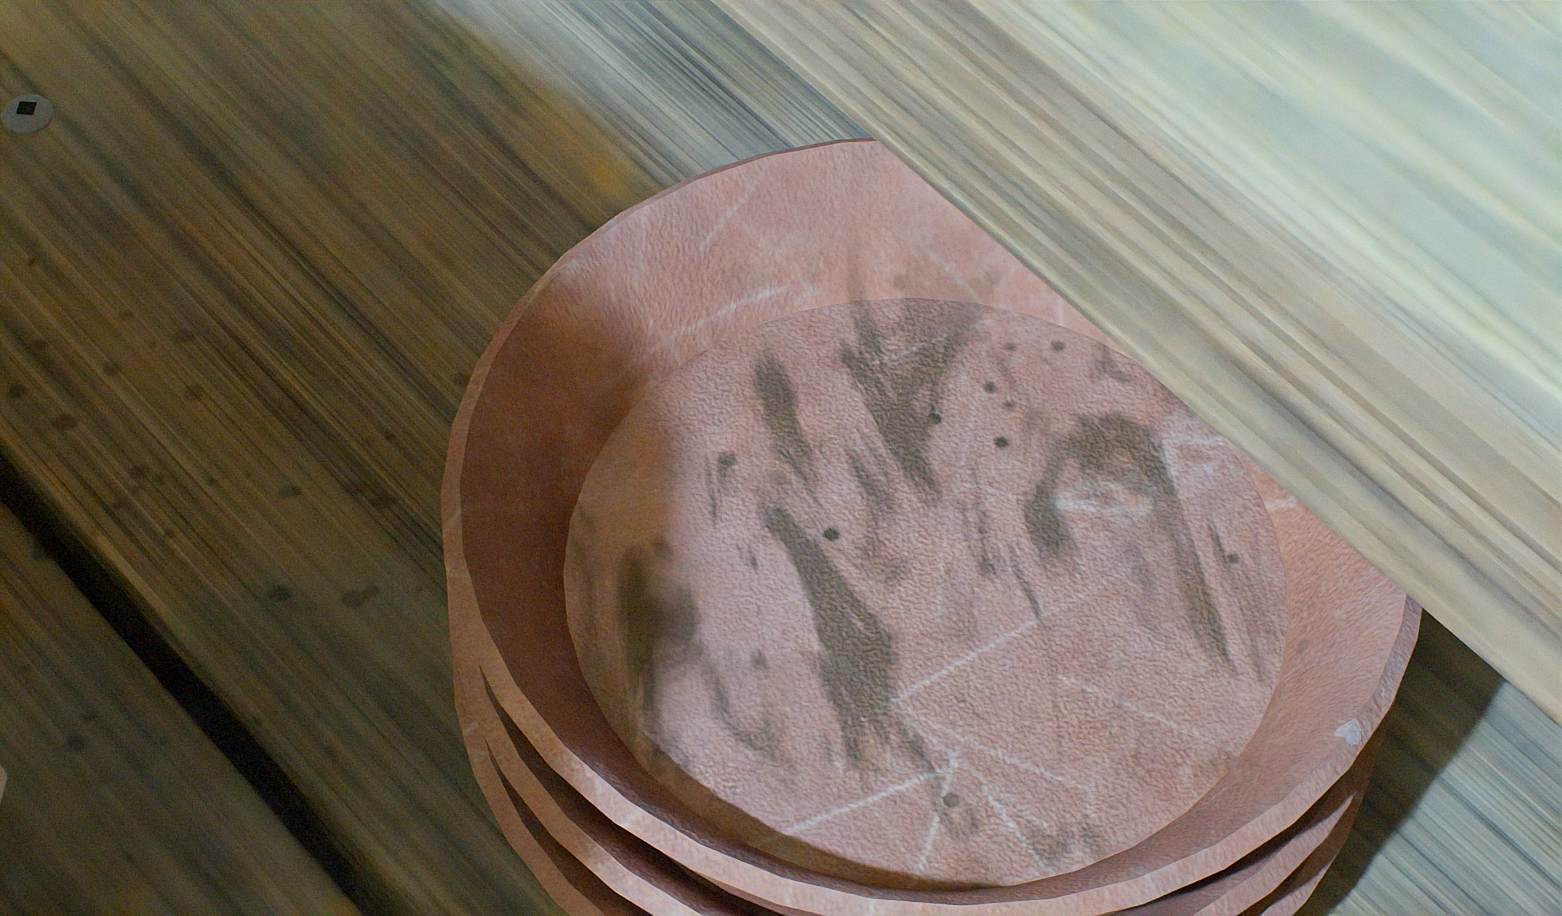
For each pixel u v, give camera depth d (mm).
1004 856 335
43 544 391
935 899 315
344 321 416
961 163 181
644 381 370
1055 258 178
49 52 444
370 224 427
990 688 348
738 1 191
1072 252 176
